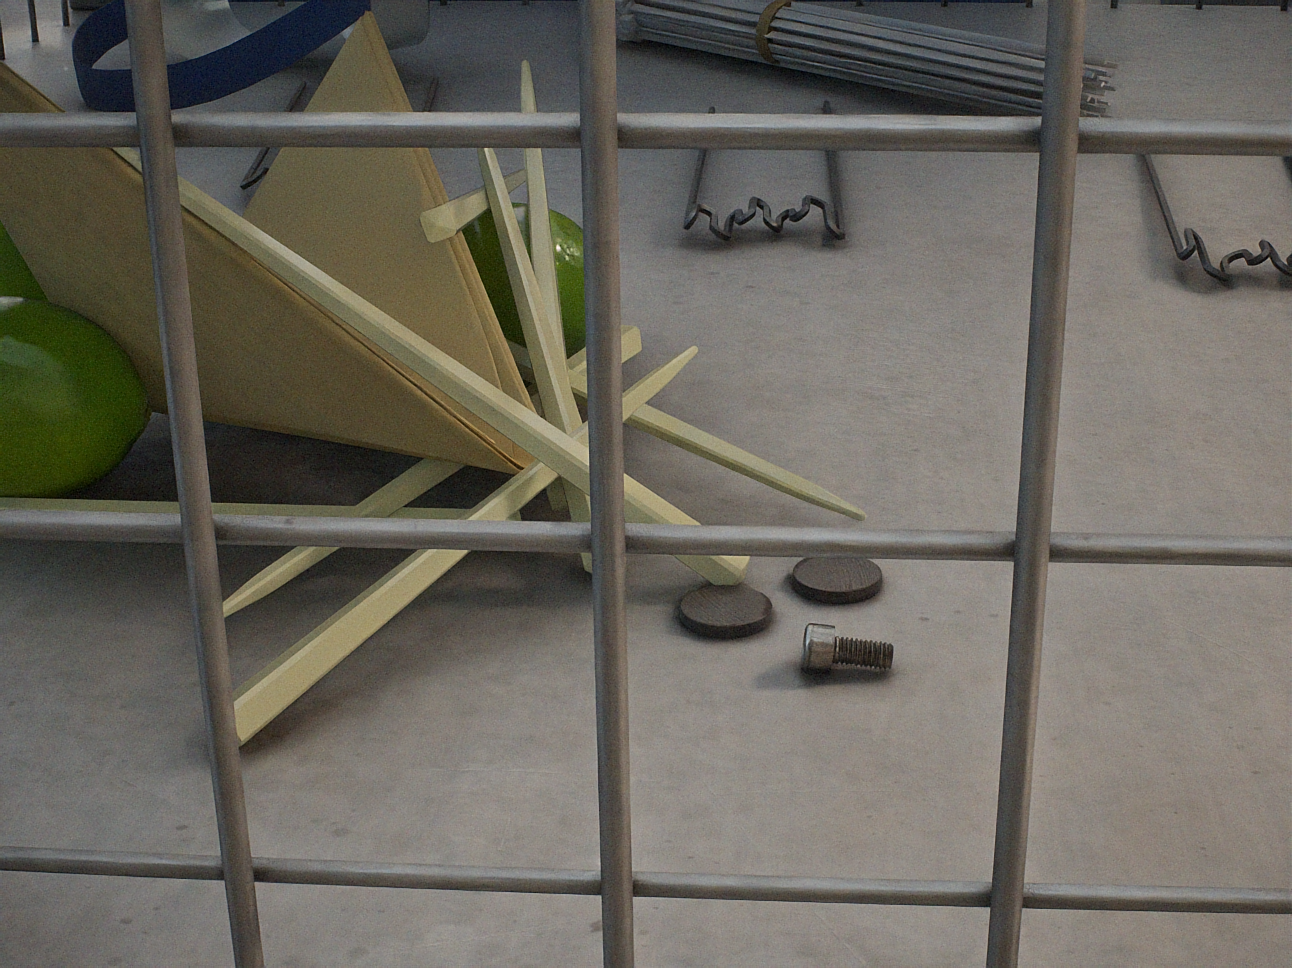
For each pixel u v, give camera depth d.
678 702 0.400
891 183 0.780
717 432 0.536
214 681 0.243
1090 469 0.510
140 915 0.334
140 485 0.506
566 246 0.547
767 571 0.456
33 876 0.344
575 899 0.338
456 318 0.503
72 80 0.986
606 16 0.209
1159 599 0.441
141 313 0.488
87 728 0.392
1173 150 0.214
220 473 0.513
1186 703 0.398
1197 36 1.068
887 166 0.805
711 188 0.774
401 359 0.446
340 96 0.571
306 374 0.470
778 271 0.672
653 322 0.623
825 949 0.324
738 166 0.806
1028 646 0.233
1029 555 0.229
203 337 0.481
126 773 0.376
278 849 0.352
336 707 0.399
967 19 1.117
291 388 0.478
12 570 0.460
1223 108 0.902
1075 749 0.382
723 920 0.332
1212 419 0.542
